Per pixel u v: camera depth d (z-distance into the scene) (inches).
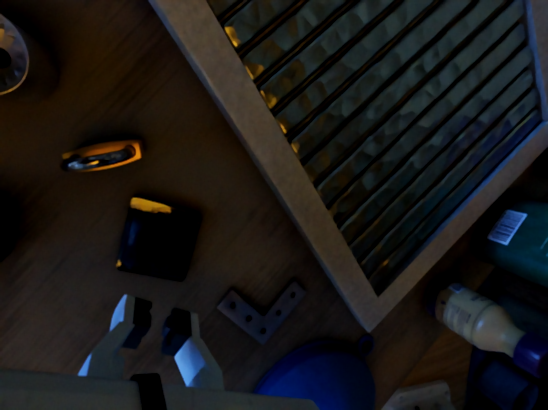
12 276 7.41
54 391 3.76
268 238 9.70
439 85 9.78
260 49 7.61
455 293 11.93
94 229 7.82
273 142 8.10
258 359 10.68
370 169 9.75
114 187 7.76
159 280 8.75
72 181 7.39
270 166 8.23
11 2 6.28
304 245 10.25
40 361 8.10
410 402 23.19
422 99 9.67
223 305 9.50
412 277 11.27
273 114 8.27
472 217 11.69
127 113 7.47
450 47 9.68
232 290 9.49
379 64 8.85
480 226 13.18
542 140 12.07
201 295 9.33
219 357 10.09
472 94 10.58
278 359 11.01
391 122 9.46
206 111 8.13
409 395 23.08
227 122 8.39
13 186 7.00
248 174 8.96
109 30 6.95
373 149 9.44
